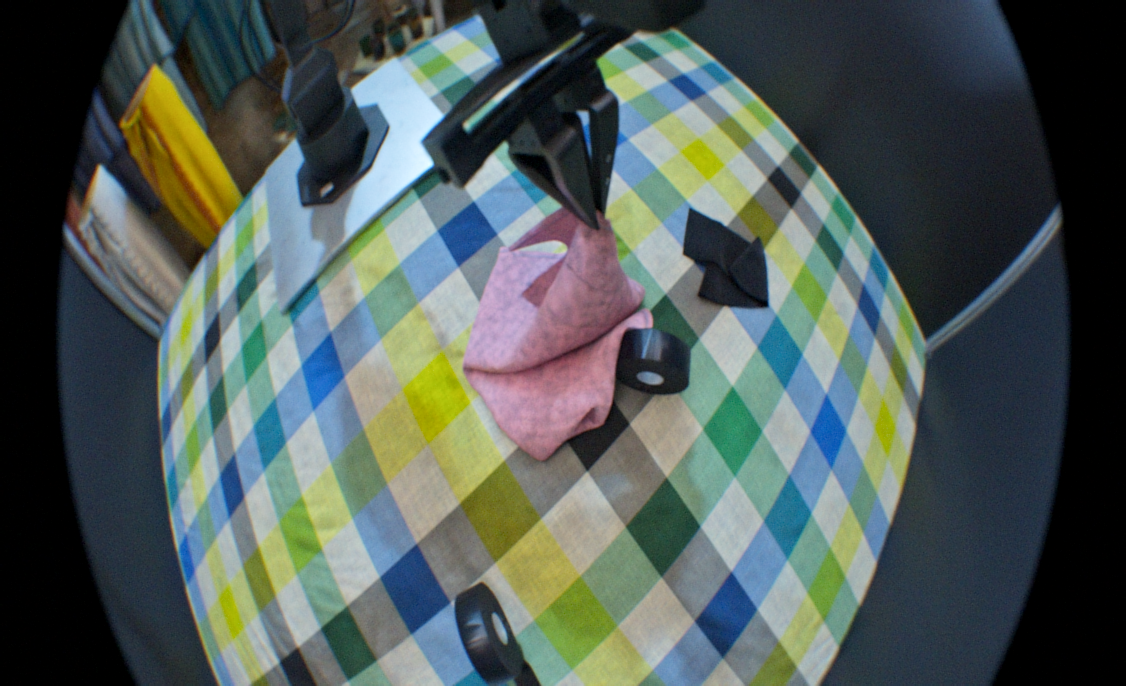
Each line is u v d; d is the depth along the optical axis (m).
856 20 0.288
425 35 1.062
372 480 0.328
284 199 0.445
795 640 0.272
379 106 0.502
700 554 0.317
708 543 0.321
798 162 0.532
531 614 0.295
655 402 0.371
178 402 0.315
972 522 0.125
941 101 0.198
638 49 0.609
